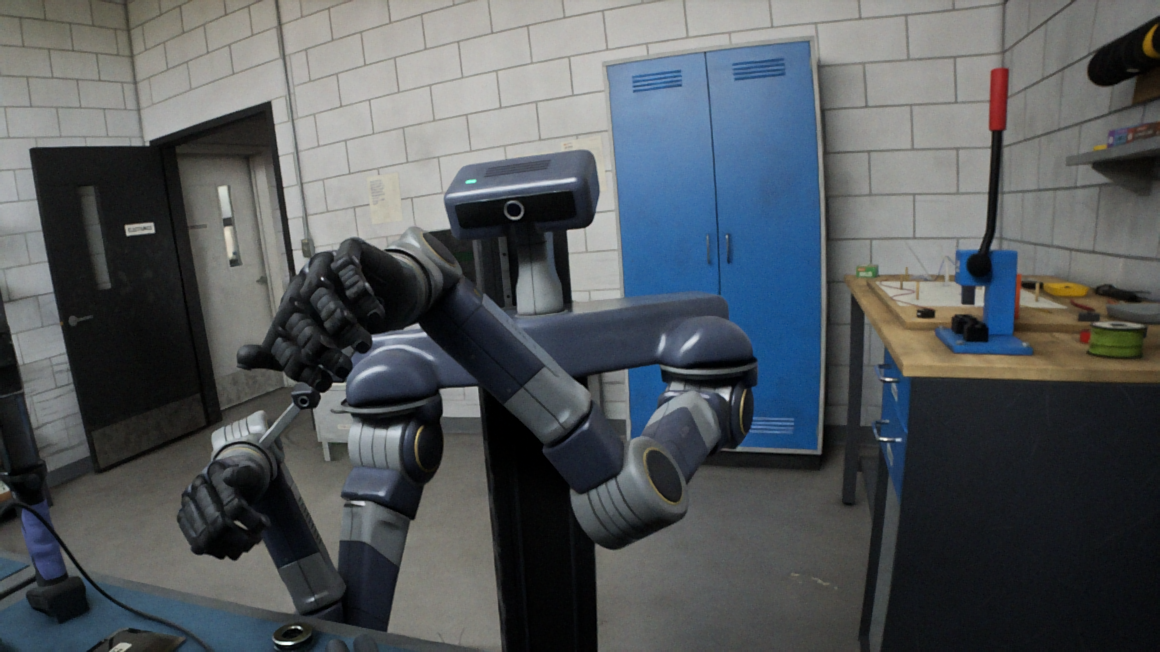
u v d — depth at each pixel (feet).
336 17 12.552
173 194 16.340
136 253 15.348
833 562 7.390
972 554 3.563
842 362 10.500
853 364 8.146
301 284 1.481
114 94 14.876
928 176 8.984
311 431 15.964
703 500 9.540
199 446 16.000
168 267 16.209
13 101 12.692
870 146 9.254
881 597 5.132
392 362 2.868
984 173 8.570
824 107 9.383
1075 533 3.233
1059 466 3.189
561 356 2.920
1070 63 6.000
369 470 2.966
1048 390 3.117
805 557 7.603
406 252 1.872
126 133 15.323
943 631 3.768
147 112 15.464
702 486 10.022
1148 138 3.936
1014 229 8.105
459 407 14.146
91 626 2.495
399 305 1.720
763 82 8.499
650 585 7.559
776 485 9.680
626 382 10.862
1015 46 7.461
